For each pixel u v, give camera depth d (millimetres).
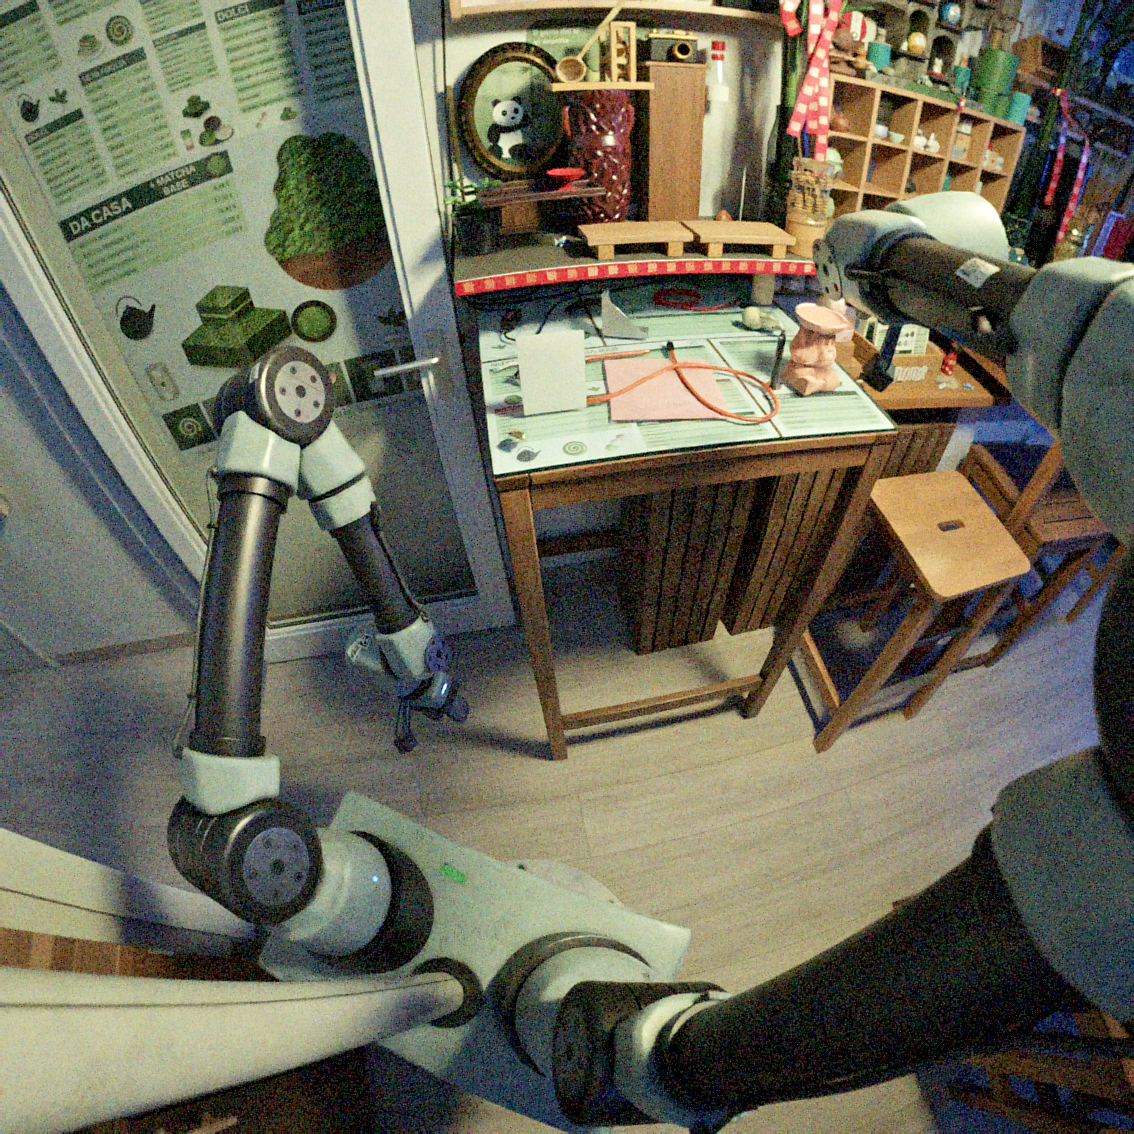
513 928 549
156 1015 116
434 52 658
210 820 392
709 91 737
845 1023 152
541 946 497
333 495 579
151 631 1683
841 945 187
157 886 859
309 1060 195
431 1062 440
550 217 926
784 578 1538
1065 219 748
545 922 553
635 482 741
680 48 653
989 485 1173
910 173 889
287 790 1446
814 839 1308
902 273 250
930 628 1430
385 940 485
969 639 1151
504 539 1693
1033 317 146
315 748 1537
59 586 1395
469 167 853
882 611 1600
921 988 130
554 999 393
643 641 1653
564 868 1273
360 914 472
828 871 1245
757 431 734
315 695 1655
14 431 947
